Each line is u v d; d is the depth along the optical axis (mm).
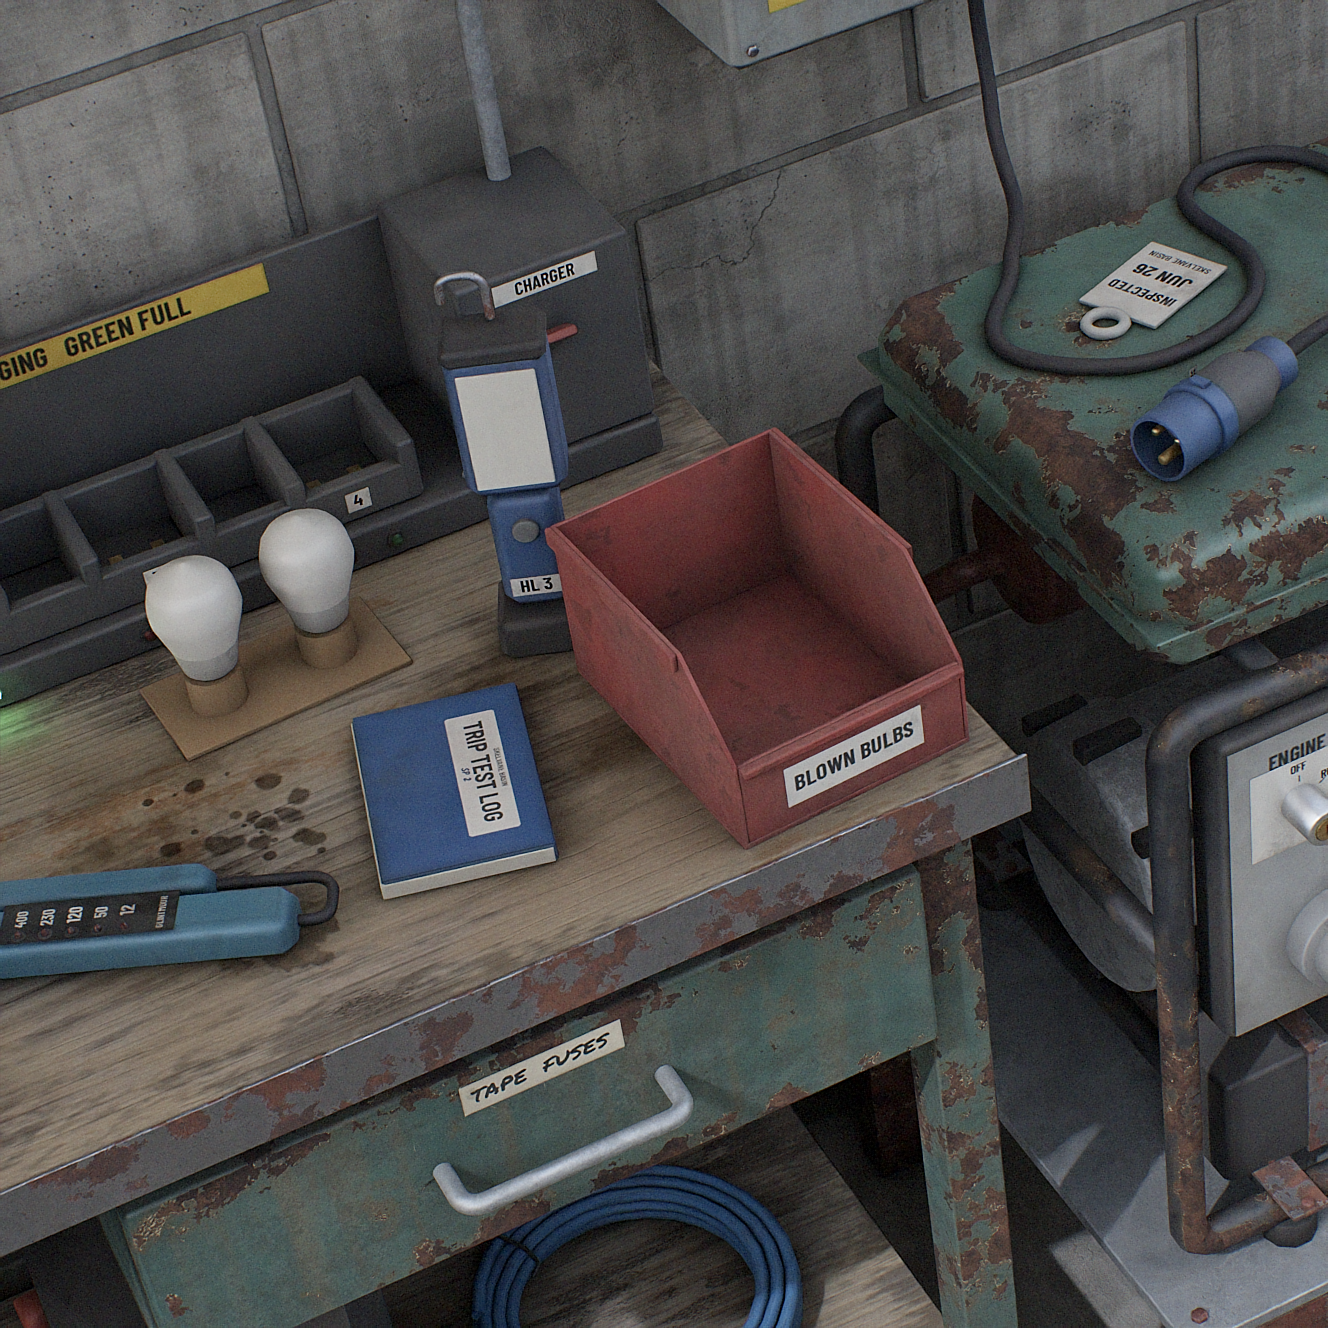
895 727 1848
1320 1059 2240
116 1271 2149
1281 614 1971
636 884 1831
